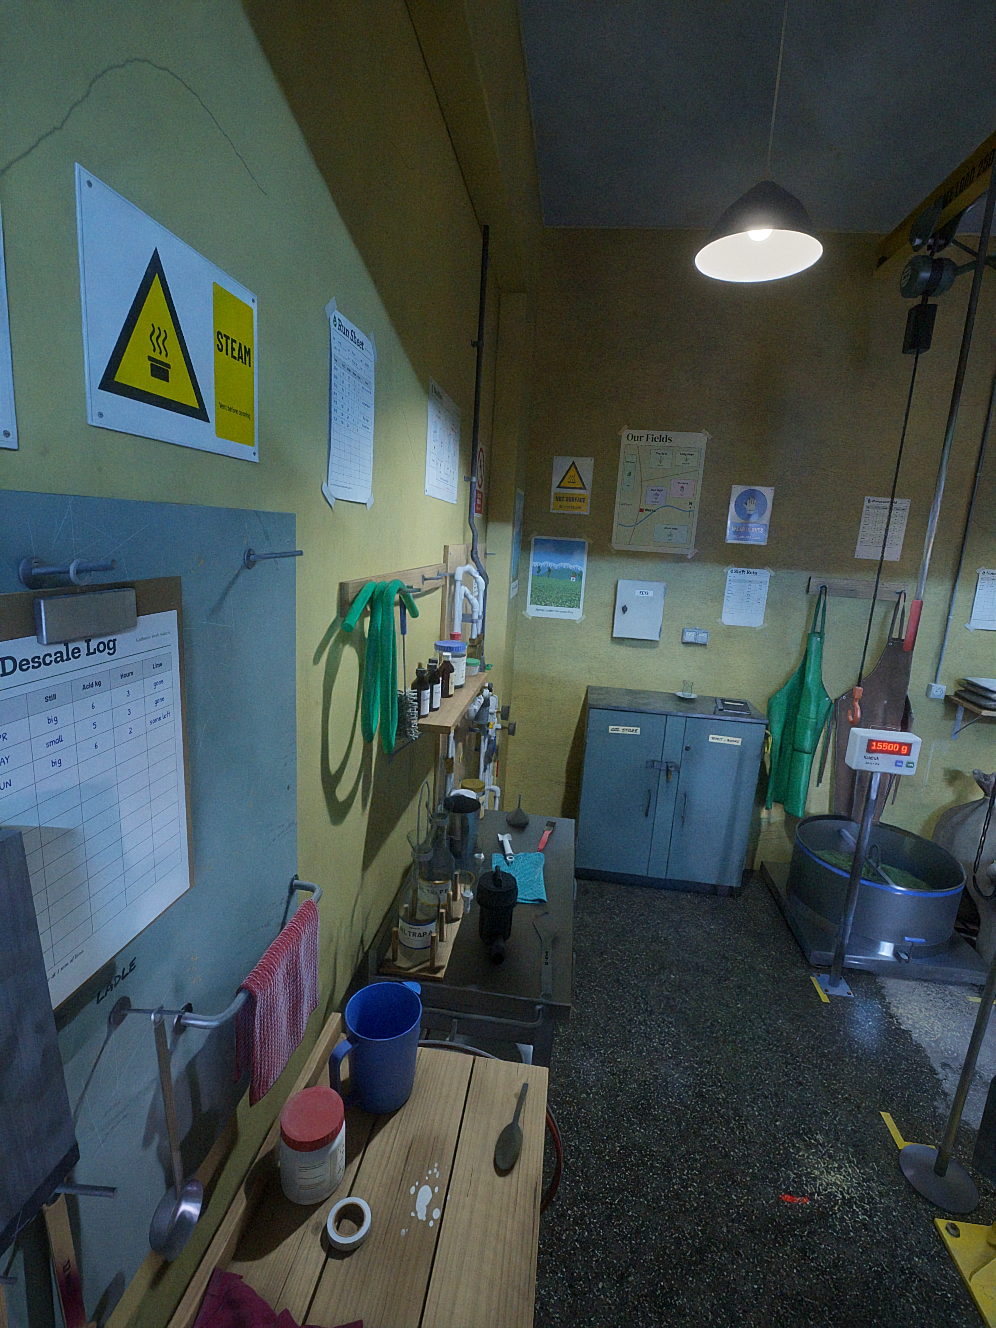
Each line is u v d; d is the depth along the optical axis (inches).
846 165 90.15
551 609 128.52
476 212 75.28
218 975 30.00
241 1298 25.95
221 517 27.05
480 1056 41.90
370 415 45.71
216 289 25.95
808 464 116.84
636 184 99.22
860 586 118.96
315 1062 36.97
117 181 20.24
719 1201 64.66
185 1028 27.29
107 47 19.23
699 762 115.83
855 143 85.04
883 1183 67.33
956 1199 65.31
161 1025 22.94
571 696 131.56
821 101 77.44
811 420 115.31
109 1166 23.05
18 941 12.77
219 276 26.07
